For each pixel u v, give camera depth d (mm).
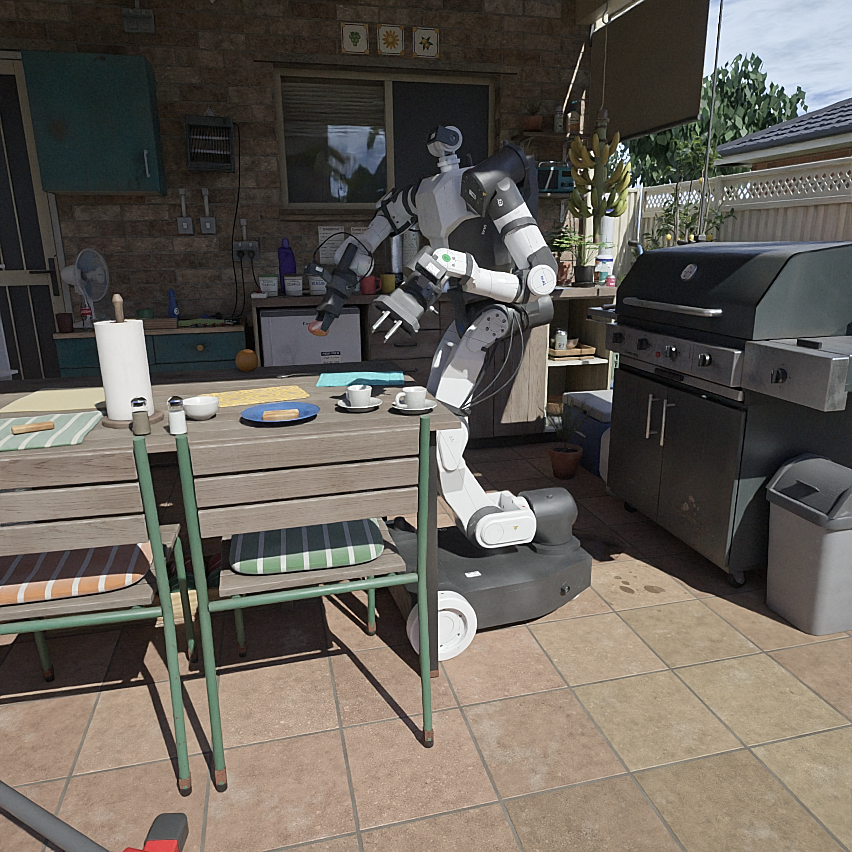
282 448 1279
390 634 2006
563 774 1471
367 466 1343
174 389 1960
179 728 1396
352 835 1326
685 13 3018
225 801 1410
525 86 3882
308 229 3797
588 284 3709
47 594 1337
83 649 1950
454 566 2066
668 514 2439
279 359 3348
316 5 3518
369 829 1340
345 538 1556
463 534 2293
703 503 2233
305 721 1644
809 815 1358
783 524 2010
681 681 1778
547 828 1336
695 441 2250
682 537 2364
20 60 3270
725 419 2092
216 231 3682
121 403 1543
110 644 1973
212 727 1407
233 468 1268
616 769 1483
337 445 1307
